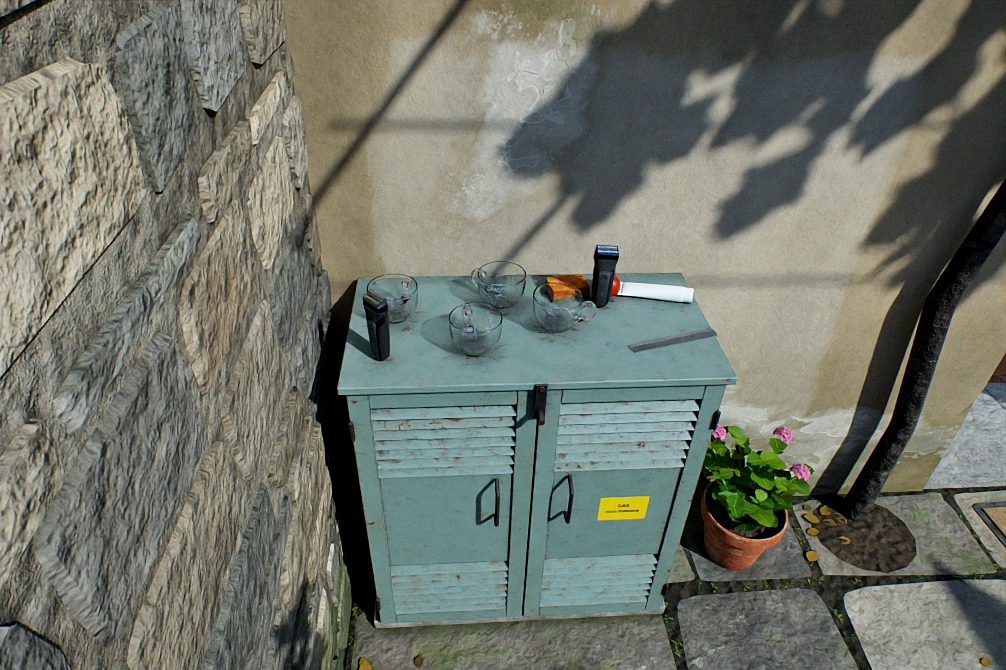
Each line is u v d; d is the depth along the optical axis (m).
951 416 2.154
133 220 0.683
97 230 0.596
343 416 1.896
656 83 1.452
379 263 1.671
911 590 2.056
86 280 0.593
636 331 1.520
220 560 0.897
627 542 1.743
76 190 0.559
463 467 1.534
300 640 1.319
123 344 0.635
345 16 1.330
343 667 1.831
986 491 2.380
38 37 0.531
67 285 0.550
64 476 0.554
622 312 1.579
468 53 1.388
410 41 1.366
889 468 2.118
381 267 1.678
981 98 1.524
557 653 1.870
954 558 2.152
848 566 2.119
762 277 1.777
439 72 1.407
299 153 1.385
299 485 1.320
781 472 2.006
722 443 2.063
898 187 1.645
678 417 1.478
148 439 0.683
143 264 0.703
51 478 0.516
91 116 0.586
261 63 1.130
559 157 1.538
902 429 2.034
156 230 0.736
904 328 1.918
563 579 1.815
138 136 0.692
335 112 1.441
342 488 1.852
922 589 2.060
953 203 1.683
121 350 0.632
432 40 1.368
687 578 2.070
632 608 1.924
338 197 1.558
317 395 1.513
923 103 1.521
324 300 1.634
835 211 1.673
